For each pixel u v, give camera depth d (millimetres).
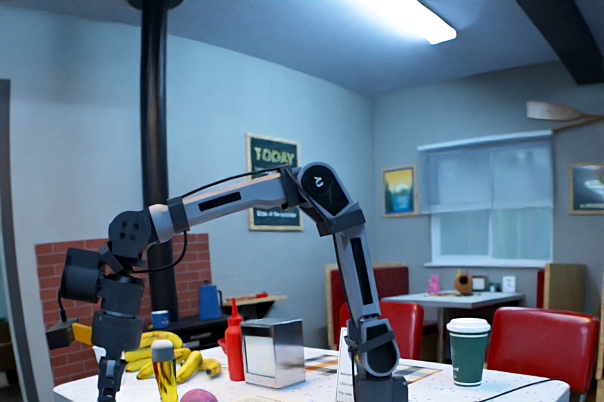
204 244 2994
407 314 1815
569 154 3180
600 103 2895
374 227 4479
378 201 4401
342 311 1991
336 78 3537
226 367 1285
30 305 2176
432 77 3536
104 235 2448
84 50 2017
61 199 2186
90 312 2449
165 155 2188
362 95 3988
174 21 2246
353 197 4157
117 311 580
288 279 3709
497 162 3501
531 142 3364
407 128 3973
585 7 2110
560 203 3350
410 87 3795
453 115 3663
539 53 2883
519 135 3297
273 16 2372
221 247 3142
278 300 3663
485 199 3680
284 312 3737
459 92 3558
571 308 3079
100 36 2060
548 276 2538
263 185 609
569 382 1460
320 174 615
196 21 2298
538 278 2600
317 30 2619
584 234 3305
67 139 2117
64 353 2362
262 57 2986
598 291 3362
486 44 2819
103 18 2014
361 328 711
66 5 1766
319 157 3720
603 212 3142
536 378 1054
